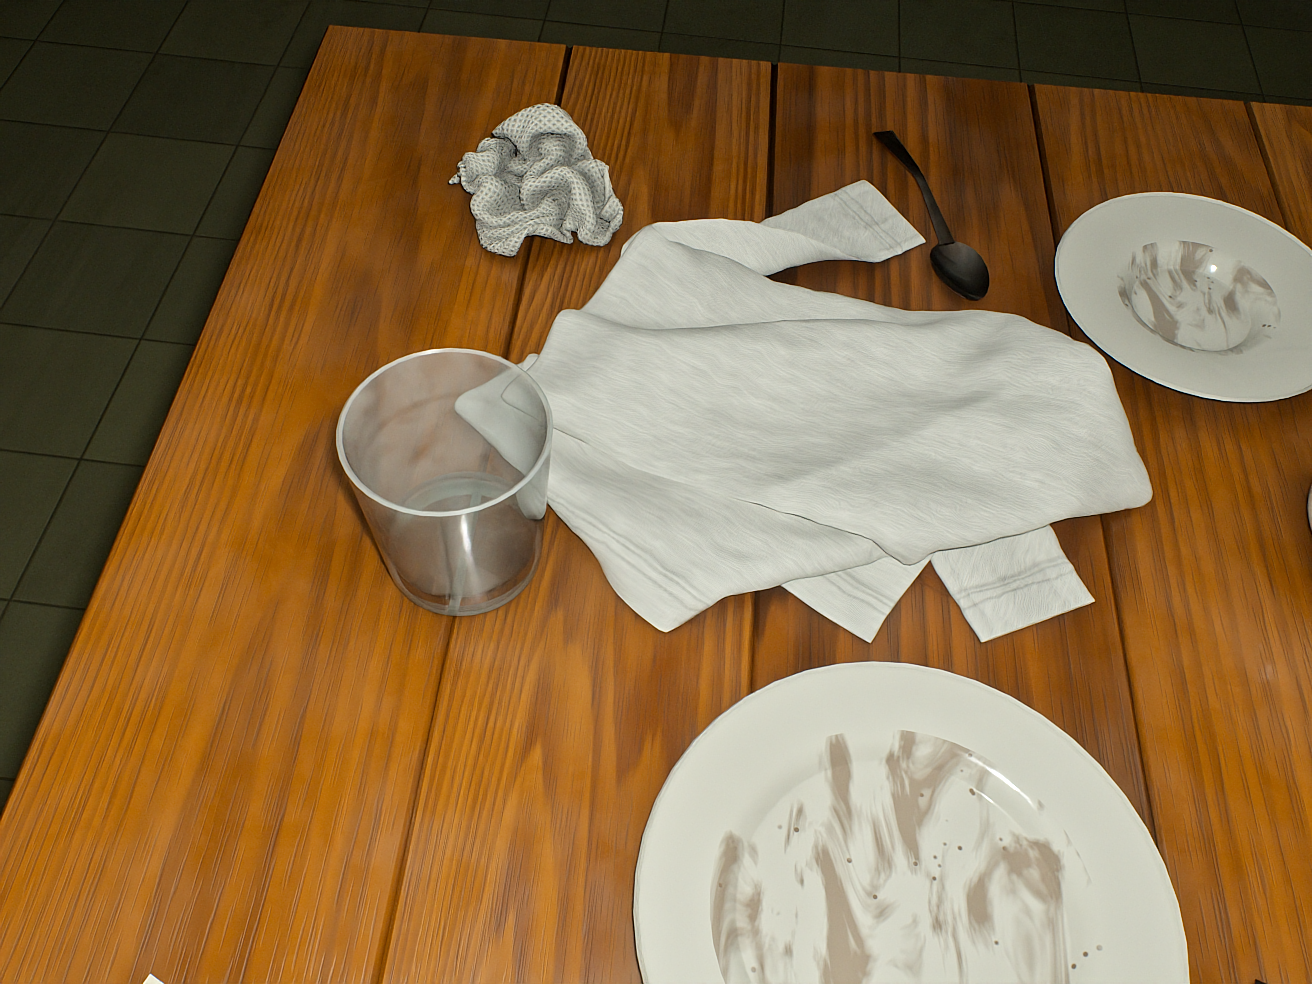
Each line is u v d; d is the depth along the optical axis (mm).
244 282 601
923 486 509
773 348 550
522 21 2018
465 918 423
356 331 585
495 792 451
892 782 452
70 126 1816
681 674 483
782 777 445
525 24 2014
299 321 587
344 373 569
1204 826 453
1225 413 575
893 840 440
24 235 1675
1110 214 628
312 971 411
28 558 1370
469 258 617
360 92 694
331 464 537
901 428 532
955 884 431
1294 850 449
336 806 445
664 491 523
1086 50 2030
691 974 399
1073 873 427
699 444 535
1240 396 556
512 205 632
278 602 495
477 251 621
